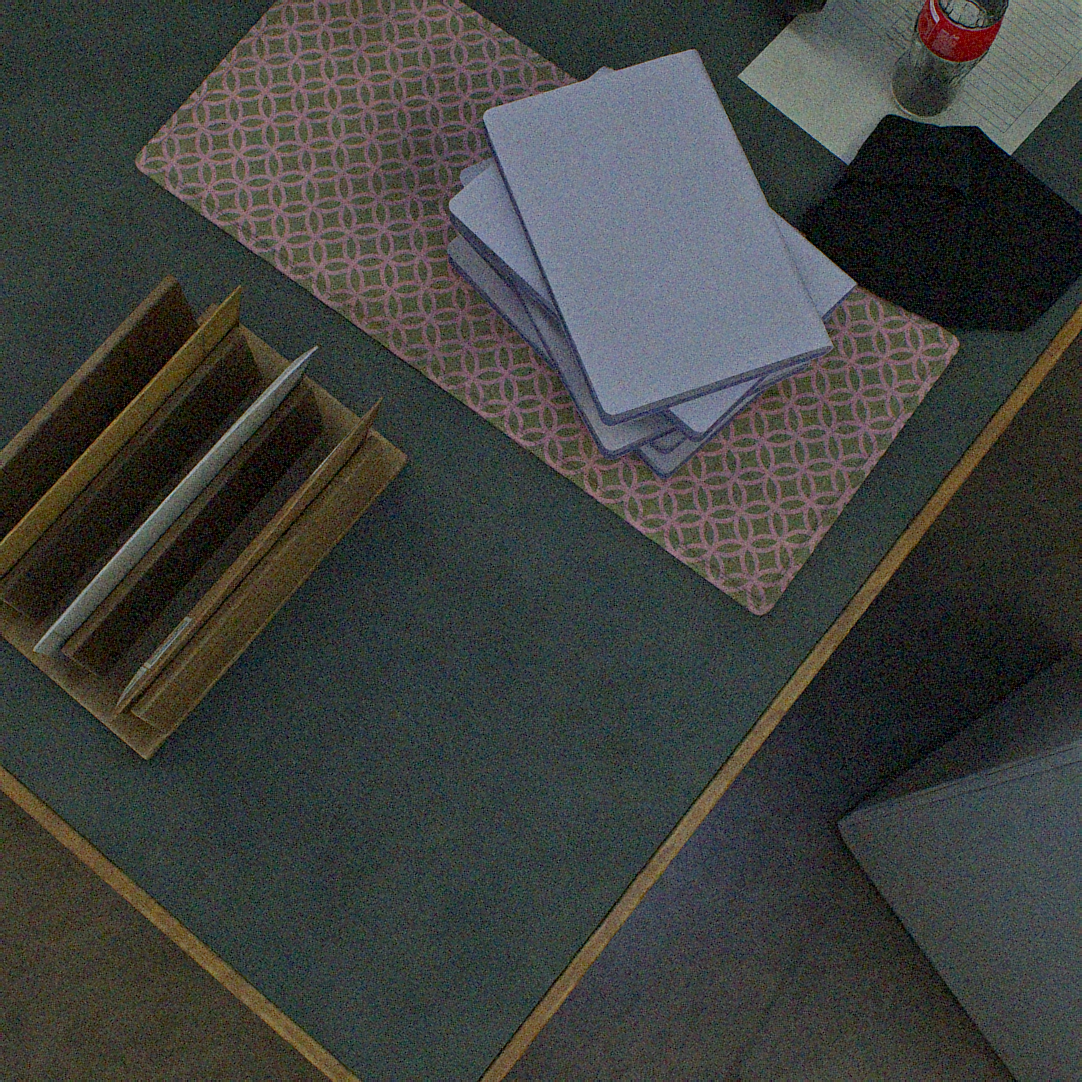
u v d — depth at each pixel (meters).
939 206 1.036
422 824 0.942
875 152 1.043
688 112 0.938
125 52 1.069
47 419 0.909
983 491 1.838
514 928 0.928
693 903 1.715
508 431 1.002
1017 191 1.053
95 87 1.062
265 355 1.005
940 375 1.020
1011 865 1.259
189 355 0.867
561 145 0.929
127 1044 1.668
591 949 0.926
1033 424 1.860
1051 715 1.231
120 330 0.922
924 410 1.014
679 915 1.711
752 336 0.896
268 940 0.924
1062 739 1.054
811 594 0.982
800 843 1.733
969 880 1.386
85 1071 1.660
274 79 1.062
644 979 1.694
